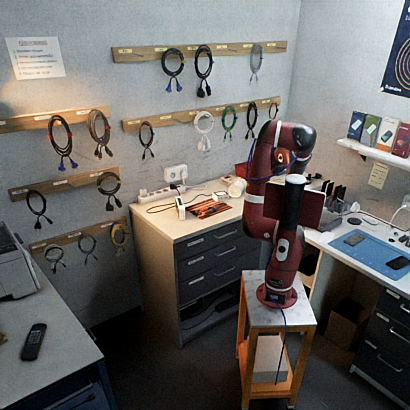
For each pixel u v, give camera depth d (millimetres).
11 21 1447
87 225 2114
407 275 1937
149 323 2696
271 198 1540
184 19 1870
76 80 1698
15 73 1537
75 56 1647
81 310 2402
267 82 2422
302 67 2432
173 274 2099
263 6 2119
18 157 1708
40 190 1826
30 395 1216
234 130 2450
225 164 2554
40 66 1580
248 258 2469
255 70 2311
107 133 1836
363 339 2193
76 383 1361
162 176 2271
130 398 2200
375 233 2269
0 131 1592
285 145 1524
